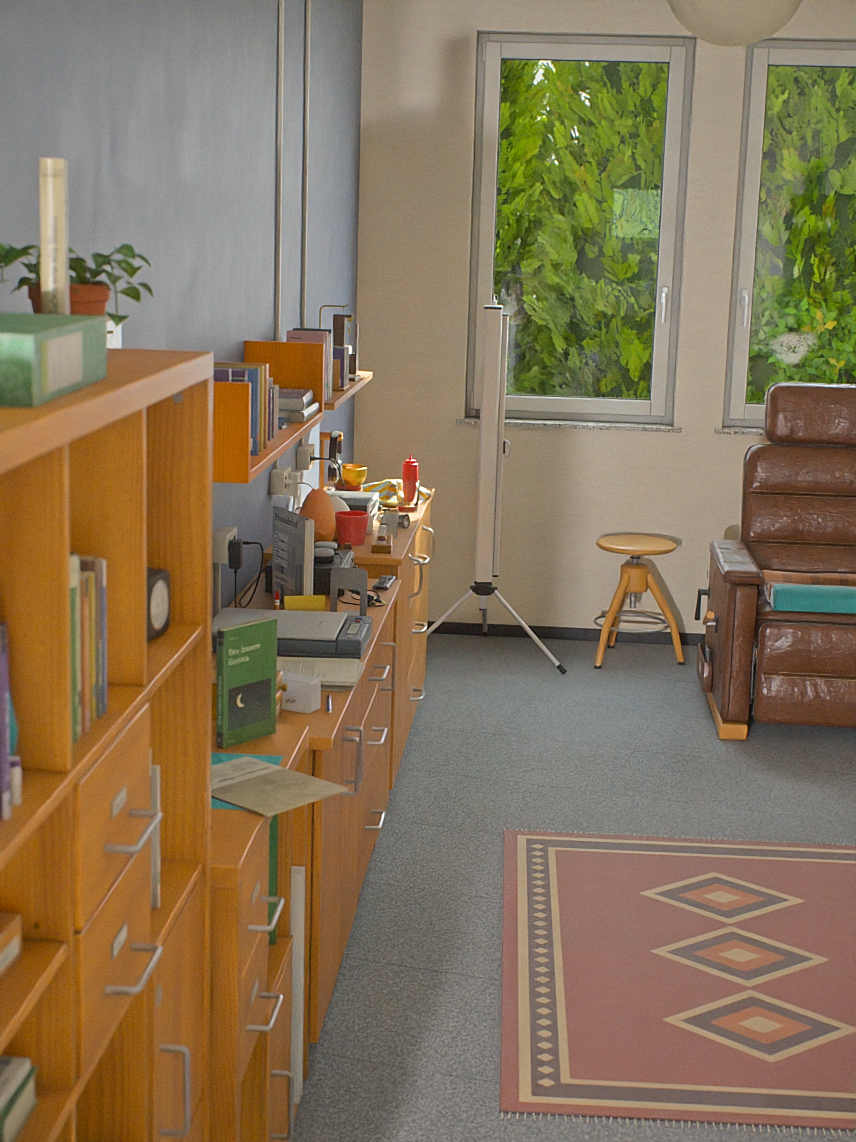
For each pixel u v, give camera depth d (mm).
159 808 2503
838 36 7151
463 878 4920
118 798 2130
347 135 6932
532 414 7652
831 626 6174
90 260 3211
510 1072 3804
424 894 4797
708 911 4723
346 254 7071
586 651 7531
